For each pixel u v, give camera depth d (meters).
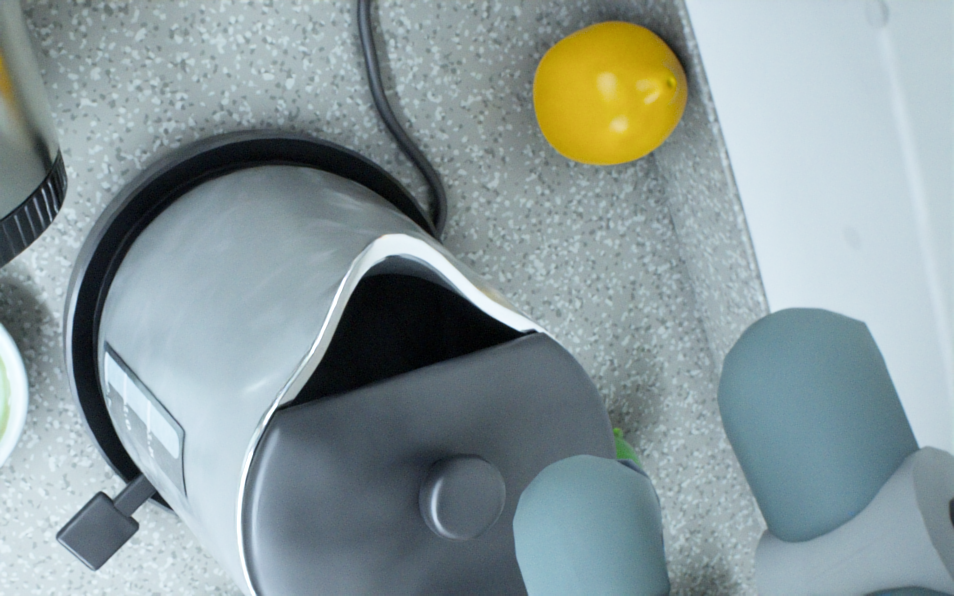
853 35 0.333
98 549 0.500
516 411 0.323
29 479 0.525
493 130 0.533
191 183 0.480
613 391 0.592
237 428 0.330
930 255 0.350
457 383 0.319
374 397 0.315
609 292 0.574
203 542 0.383
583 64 0.474
